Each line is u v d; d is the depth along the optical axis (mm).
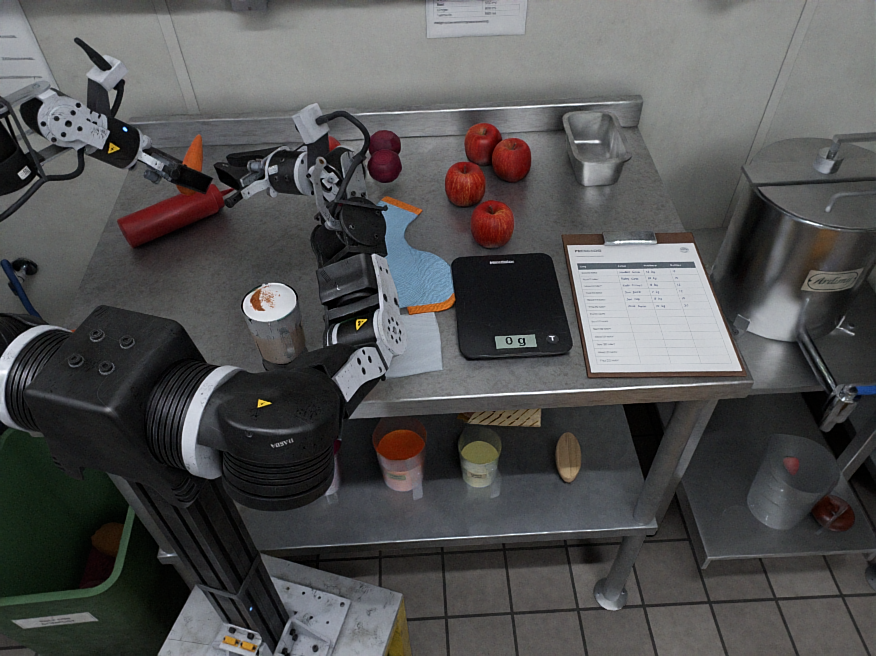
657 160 1578
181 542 818
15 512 1484
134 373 588
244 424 563
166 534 812
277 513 1411
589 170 1277
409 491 1439
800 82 1455
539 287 1104
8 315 691
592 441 1513
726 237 1413
